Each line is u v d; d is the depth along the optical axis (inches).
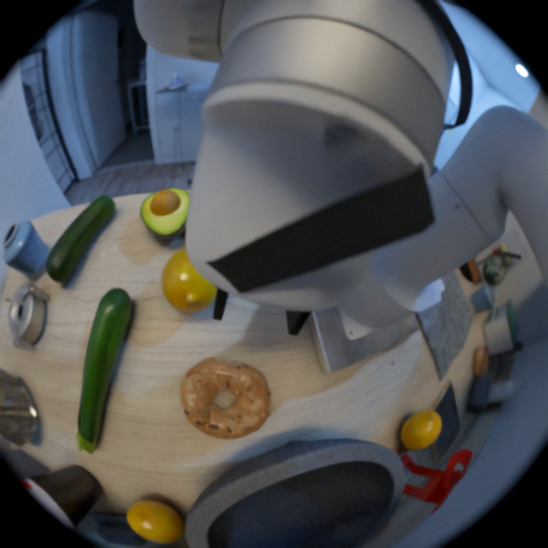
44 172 7.10
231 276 2.05
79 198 46.79
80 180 50.75
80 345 5.30
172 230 7.70
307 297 2.19
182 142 57.54
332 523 2.26
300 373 7.38
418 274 5.36
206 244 2.05
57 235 7.01
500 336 9.44
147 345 6.44
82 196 47.53
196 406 5.04
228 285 2.22
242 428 5.00
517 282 11.74
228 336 7.50
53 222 7.22
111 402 4.73
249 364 7.15
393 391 7.59
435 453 5.13
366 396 7.29
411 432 5.19
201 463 4.54
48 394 3.26
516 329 8.25
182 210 8.33
